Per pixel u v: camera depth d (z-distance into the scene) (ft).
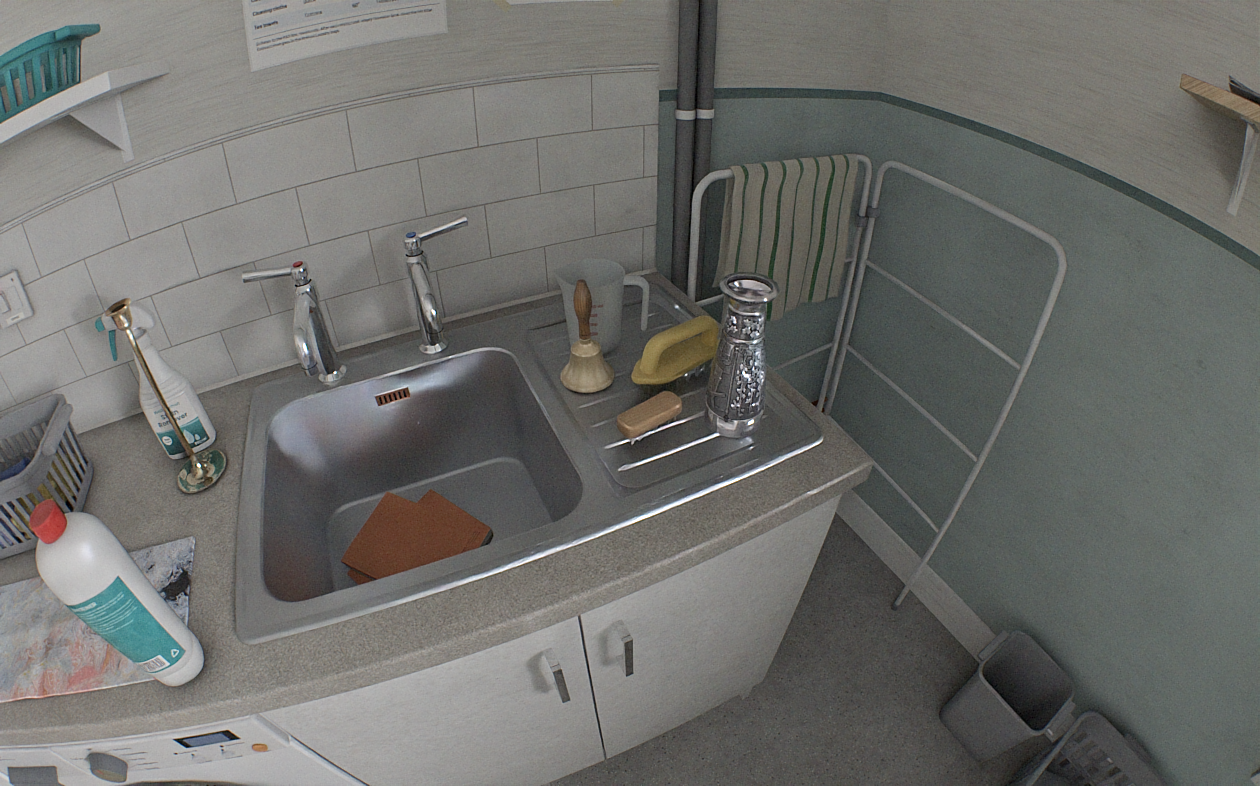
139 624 1.074
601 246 3.417
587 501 2.090
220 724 1.372
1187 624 2.223
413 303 3.018
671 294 3.436
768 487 2.159
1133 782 2.284
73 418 2.145
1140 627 2.588
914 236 3.968
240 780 1.667
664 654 2.515
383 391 2.757
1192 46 1.616
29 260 1.650
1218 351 1.985
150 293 2.168
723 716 3.921
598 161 3.098
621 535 1.969
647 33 2.817
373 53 2.231
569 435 2.389
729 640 2.820
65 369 2.013
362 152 2.444
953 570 4.321
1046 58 2.494
